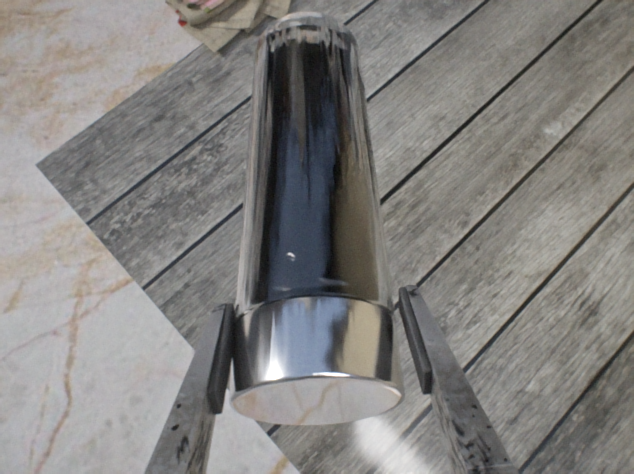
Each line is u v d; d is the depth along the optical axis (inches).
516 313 17.75
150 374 16.78
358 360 4.34
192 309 17.41
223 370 4.56
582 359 17.33
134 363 16.88
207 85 20.24
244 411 5.00
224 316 5.08
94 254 18.00
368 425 16.43
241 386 4.45
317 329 4.42
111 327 17.22
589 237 18.75
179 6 20.74
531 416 16.69
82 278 17.72
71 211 18.48
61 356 16.87
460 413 3.72
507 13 21.89
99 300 17.50
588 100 20.63
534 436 16.49
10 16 21.07
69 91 20.05
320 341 4.35
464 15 21.77
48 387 16.55
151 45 20.86
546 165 19.63
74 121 19.64
